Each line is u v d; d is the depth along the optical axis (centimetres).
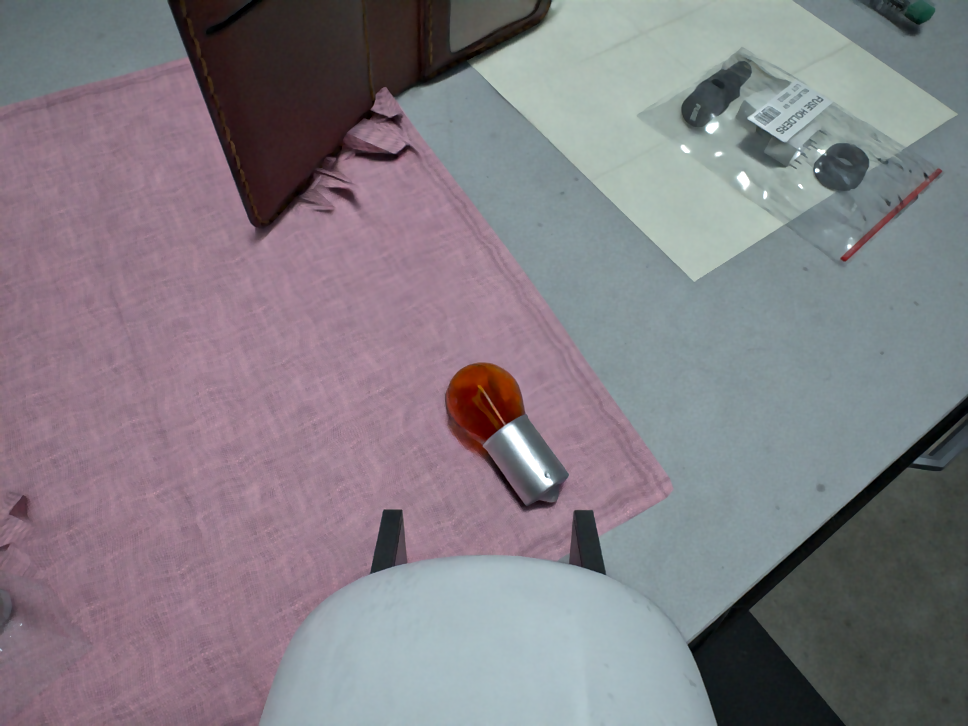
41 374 20.2
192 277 22.3
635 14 31.1
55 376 20.2
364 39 23.2
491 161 25.9
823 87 29.2
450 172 25.5
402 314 22.0
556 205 25.0
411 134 26.3
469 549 18.3
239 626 17.0
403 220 24.0
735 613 18.1
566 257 23.7
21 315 21.2
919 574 106.6
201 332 21.2
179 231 23.2
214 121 18.6
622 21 30.8
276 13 18.3
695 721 9.2
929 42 31.4
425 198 24.7
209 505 18.5
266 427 19.7
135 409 19.8
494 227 24.3
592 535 13.2
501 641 9.2
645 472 19.7
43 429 19.3
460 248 23.6
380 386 20.6
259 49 18.4
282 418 19.9
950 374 22.1
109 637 16.7
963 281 24.2
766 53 30.2
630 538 18.8
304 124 22.0
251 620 17.0
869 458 20.4
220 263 22.6
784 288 23.6
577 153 26.3
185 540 17.9
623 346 22.0
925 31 31.8
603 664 9.2
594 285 23.2
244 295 22.0
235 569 17.6
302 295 22.1
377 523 18.5
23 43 28.0
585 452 19.9
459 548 18.3
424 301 22.3
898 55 30.7
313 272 22.6
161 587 17.3
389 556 12.7
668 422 20.7
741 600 18.2
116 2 29.7
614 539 18.8
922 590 105.3
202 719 15.9
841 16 32.0
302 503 18.6
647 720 8.7
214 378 20.4
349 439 19.7
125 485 18.6
